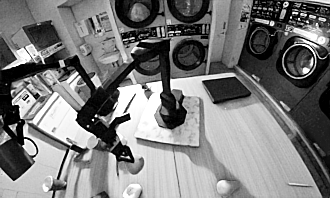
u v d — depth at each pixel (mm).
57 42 1000
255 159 379
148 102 696
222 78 825
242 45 2093
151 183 353
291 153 345
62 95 1293
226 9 1780
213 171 376
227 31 2165
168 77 407
